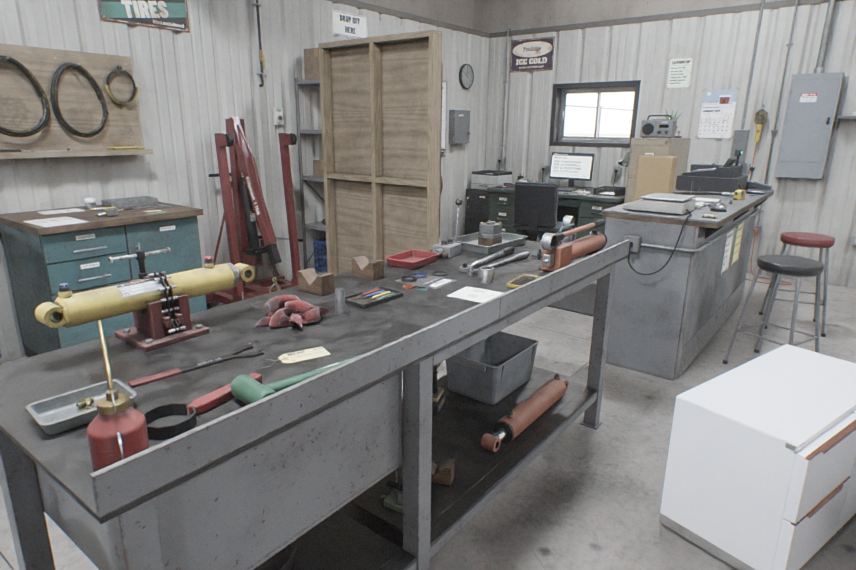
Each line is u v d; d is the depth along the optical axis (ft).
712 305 12.270
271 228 13.790
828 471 5.794
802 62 16.732
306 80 15.384
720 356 11.923
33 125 11.003
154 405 3.824
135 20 12.169
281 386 3.914
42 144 11.174
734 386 6.641
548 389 8.244
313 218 17.077
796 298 10.380
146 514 3.071
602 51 20.113
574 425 9.118
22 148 10.928
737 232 13.094
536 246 8.978
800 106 16.604
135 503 2.868
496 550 6.425
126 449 2.978
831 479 5.922
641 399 10.009
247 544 3.939
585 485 7.600
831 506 6.153
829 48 16.251
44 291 10.064
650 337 10.837
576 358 11.751
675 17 18.481
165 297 4.859
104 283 10.559
